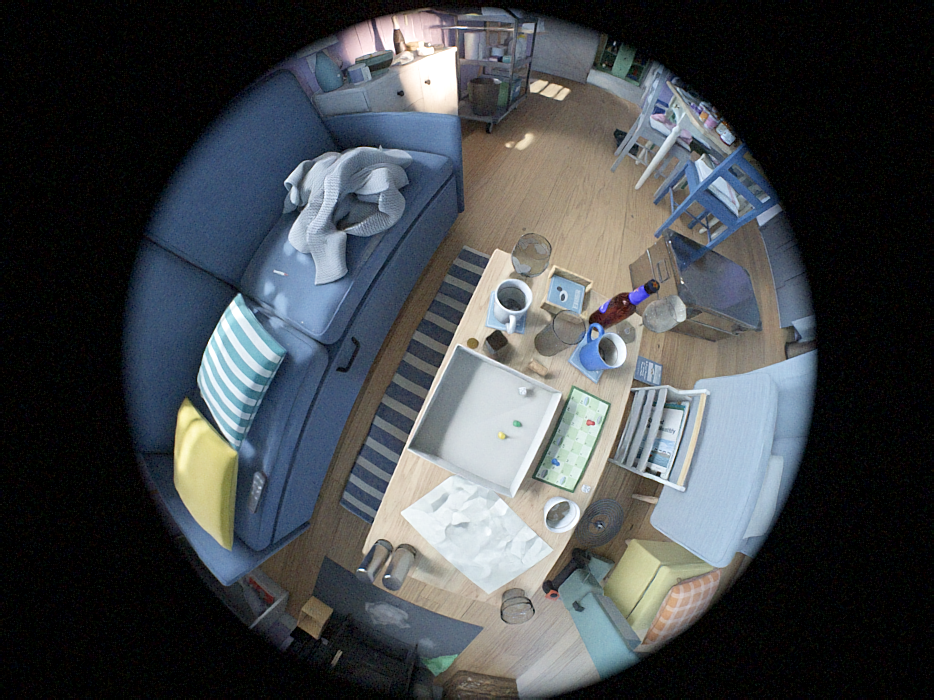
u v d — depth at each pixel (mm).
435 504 464
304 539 821
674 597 368
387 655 570
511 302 539
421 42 596
